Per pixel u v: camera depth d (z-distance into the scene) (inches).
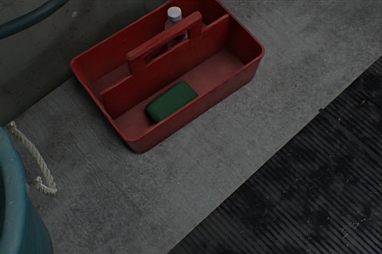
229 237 40.04
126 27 44.19
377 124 44.24
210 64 47.54
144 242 40.12
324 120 44.57
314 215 40.66
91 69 45.35
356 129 44.08
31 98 45.21
